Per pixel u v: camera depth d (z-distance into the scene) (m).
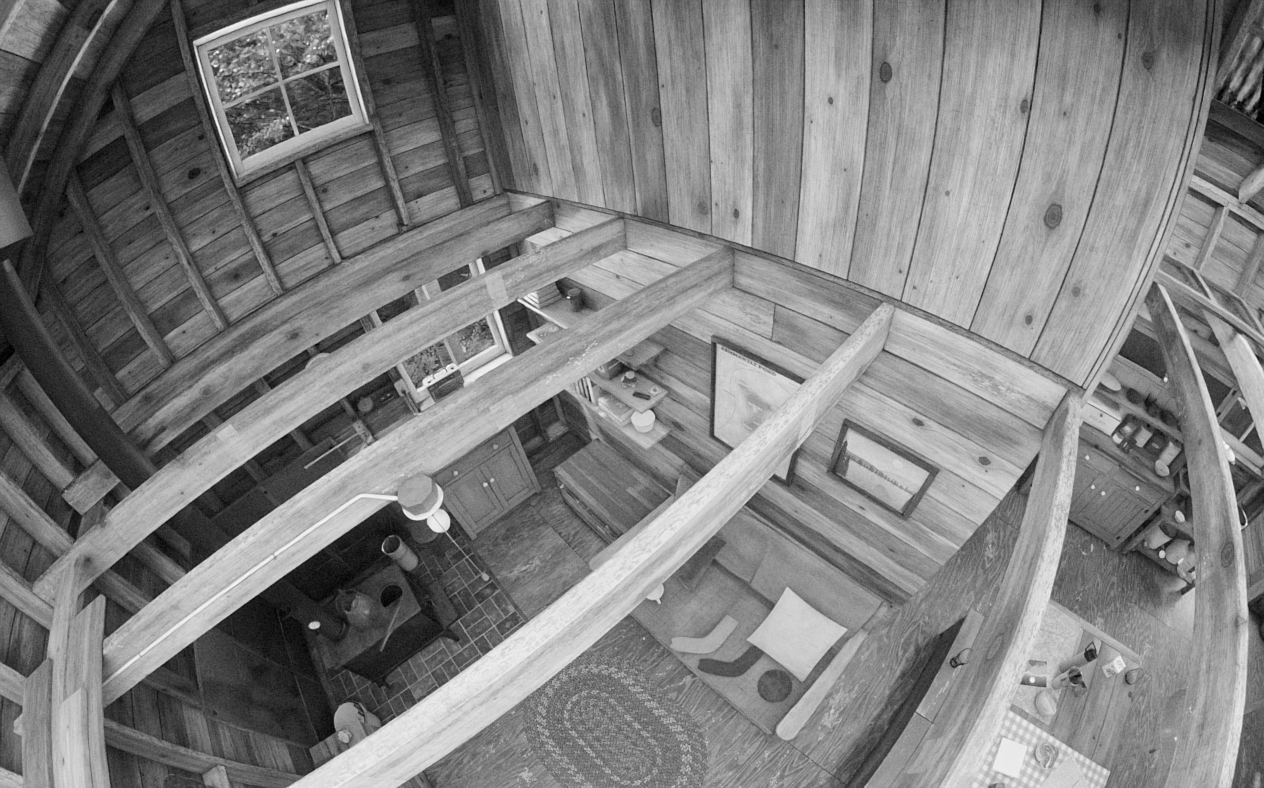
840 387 1.035
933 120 0.767
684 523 0.706
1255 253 0.887
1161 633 1.550
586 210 2.015
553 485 3.578
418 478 0.974
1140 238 0.512
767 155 1.176
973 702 0.431
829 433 1.612
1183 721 0.261
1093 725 1.011
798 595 2.048
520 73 1.756
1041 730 1.122
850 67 0.833
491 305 1.603
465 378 3.082
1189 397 0.770
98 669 0.366
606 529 2.785
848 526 1.794
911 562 1.579
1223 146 0.765
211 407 1.360
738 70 1.059
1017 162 0.669
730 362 1.833
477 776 1.868
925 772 0.393
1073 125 0.521
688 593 2.373
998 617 0.560
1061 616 1.504
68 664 0.329
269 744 1.392
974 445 1.126
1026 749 1.086
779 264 1.383
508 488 3.246
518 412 1.148
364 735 1.635
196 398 1.292
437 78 1.875
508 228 2.114
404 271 1.828
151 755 0.613
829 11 0.767
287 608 1.641
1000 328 0.906
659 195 1.609
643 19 1.147
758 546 2.169
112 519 0.739
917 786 0.379
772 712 1.796
